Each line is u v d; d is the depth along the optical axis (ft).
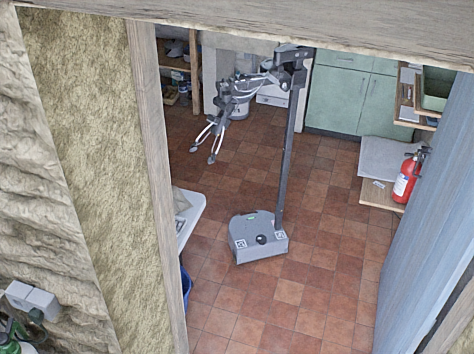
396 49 1.593
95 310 3.859
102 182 3.194
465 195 4.326
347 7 1.554
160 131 3.773
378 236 9.645
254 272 8.853
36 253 3.622
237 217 9.268
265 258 9.123
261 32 1.726
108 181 3.275
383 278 8.265
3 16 2.110
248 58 12.399
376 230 9.779
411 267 6.056
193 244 9.375
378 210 10.254
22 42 2.148
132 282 4.140
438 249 4.877
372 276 8.836
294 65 6.612
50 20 2.289
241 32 1.753
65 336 4.588
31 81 2.310
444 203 5.081
